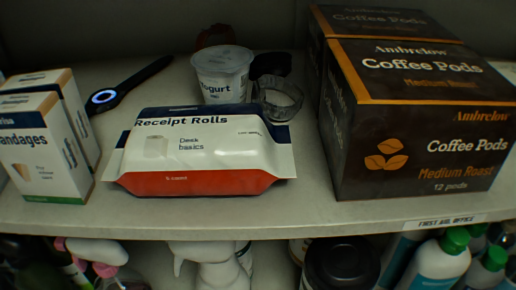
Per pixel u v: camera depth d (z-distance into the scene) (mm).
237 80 355
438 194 283
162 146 259
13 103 228
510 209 267
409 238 450
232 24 525
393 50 286
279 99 416
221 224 269
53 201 283
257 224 268
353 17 360
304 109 398
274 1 502
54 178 263
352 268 436
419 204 278
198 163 257
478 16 506
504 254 413
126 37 531
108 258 371
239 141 260
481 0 487
